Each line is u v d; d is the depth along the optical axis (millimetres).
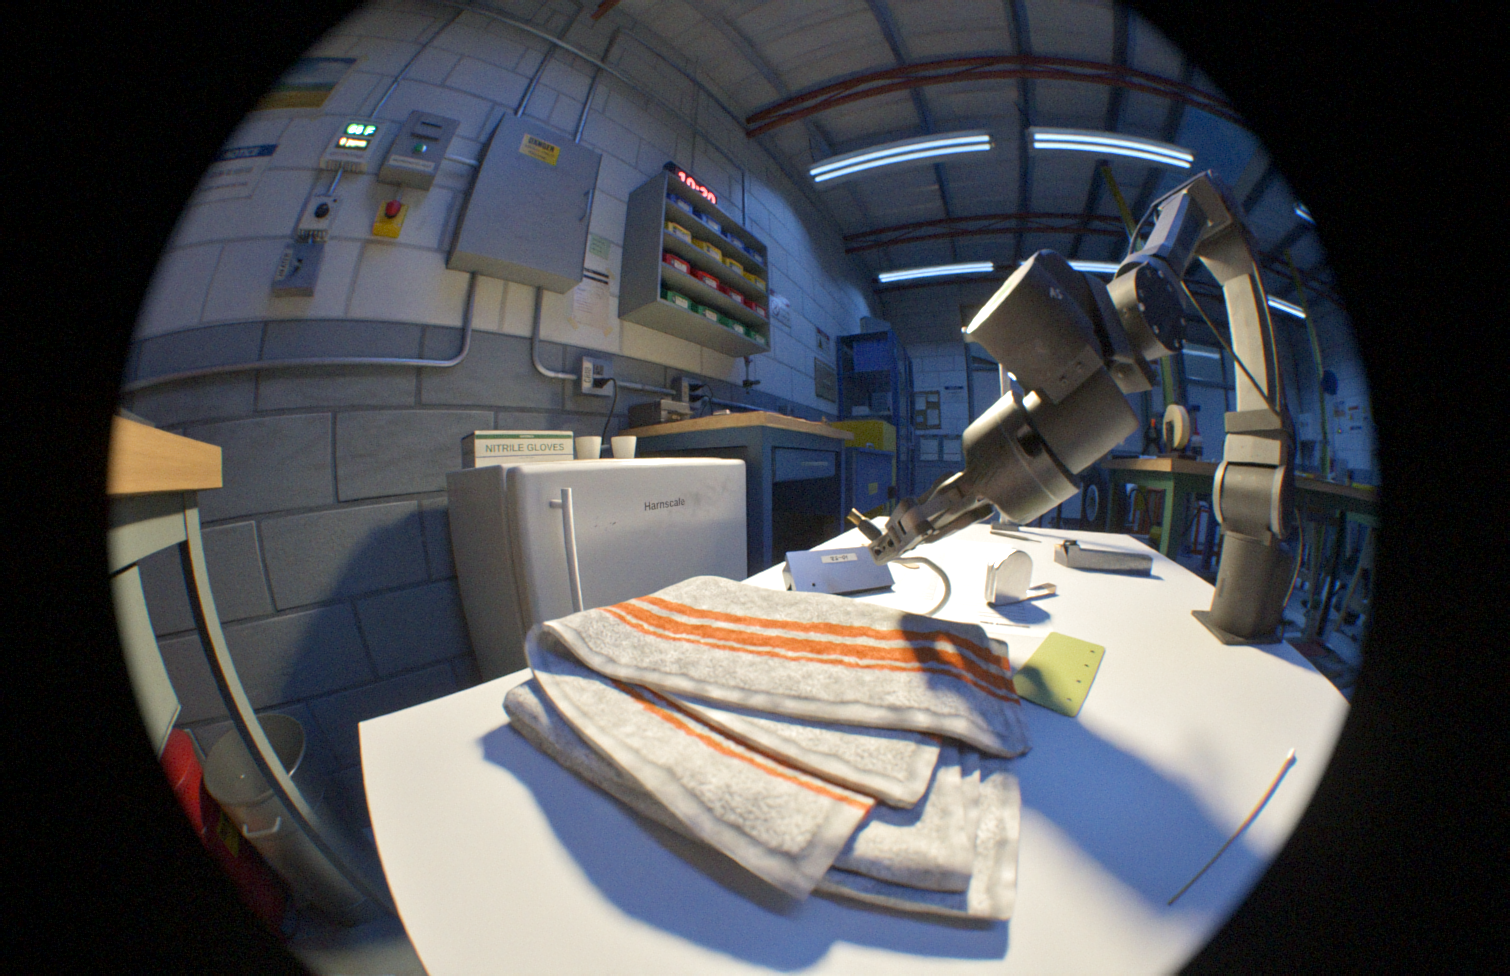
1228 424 129
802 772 112
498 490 412
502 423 771
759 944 56
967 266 2589
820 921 63
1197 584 221
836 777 106
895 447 2404
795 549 2172
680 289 1088
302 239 232
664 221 922
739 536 752
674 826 99
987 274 2916
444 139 380
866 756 114
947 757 113
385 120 232
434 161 391
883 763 108
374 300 444
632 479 514
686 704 152
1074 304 117
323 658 394
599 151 811
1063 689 151
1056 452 152
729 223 1188
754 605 251
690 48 896
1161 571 289
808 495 1514
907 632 197
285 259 206
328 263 318
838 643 192
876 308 3807
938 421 3981
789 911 68
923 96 1056
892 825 86
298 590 364
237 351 187
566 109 651
